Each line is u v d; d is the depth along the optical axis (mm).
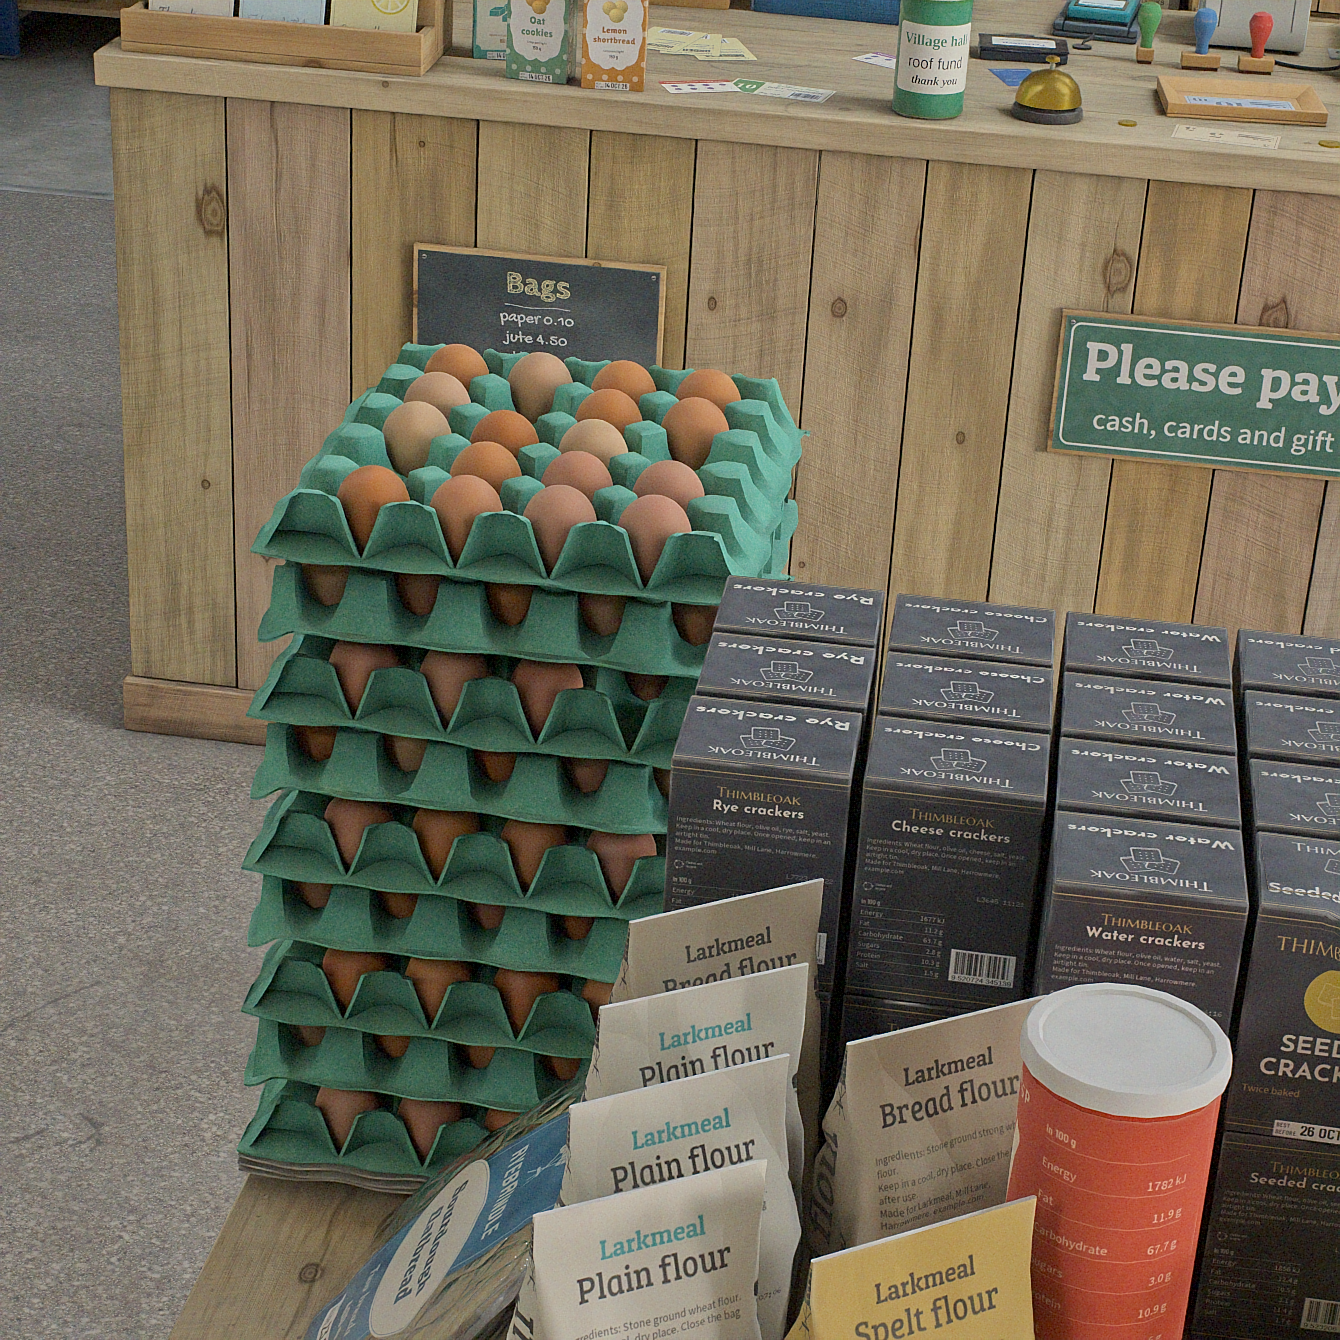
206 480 3592
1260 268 3269
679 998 1168
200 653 3702
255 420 3545
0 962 3221
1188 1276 1099
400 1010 1772
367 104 3321
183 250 3462
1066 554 3457
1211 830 1242
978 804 1266
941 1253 1038
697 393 1806
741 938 1247
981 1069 1174
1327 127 3320
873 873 1289
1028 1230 1055
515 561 1626
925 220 3304
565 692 1644
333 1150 1812
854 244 3331
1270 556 3420
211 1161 2898
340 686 1672
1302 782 1287
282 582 1656
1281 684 1381
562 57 3307
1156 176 3217
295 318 3478
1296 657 1410
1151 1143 1047
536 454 1696
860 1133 1150
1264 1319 1273
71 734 3738
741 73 3414
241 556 3631
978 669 1380
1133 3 3716
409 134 3355
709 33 3599
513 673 1674
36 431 4720
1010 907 1286
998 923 1291
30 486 4502
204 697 3715
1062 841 1225
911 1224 1164
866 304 3360
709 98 3295
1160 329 3306
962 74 3246
